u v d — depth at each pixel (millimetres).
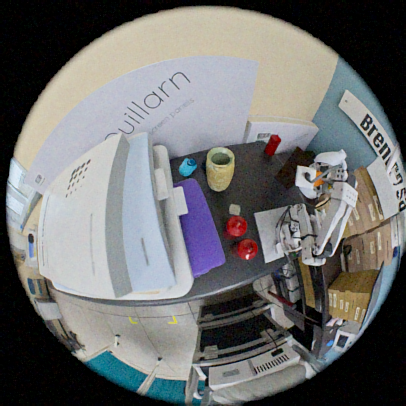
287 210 295
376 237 153
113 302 261
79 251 75
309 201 494
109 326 712
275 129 479
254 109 453
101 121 226
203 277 311
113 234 96
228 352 271
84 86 105
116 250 93
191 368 242
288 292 761
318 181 166
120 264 91
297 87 301
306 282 535
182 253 163
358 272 202
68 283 58
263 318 485
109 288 66
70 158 249
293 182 360
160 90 230
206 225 355
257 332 372
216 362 212
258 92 360
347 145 335
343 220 122
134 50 92
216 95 295
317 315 363
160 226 130
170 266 105
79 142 230
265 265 317
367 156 208
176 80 216
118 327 738
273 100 401
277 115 497
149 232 114
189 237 340
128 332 732
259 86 329
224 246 342
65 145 193
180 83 229
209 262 316
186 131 409
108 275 70
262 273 309
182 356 646
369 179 154
